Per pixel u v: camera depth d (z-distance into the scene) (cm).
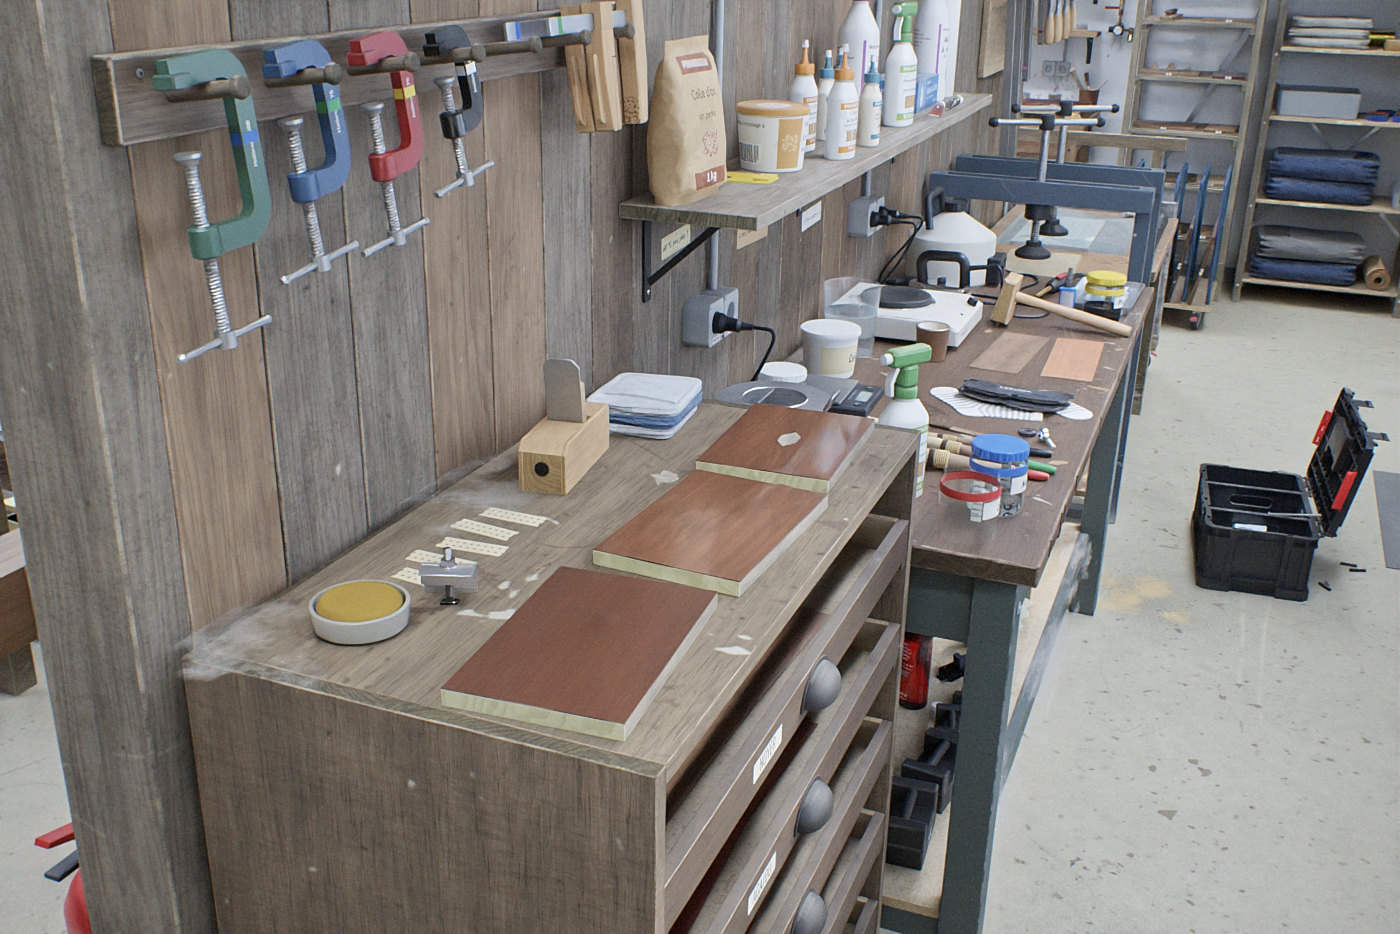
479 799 118.8
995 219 507.2
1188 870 275.5
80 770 133.4
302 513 144.3
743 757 135.9
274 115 127.2
